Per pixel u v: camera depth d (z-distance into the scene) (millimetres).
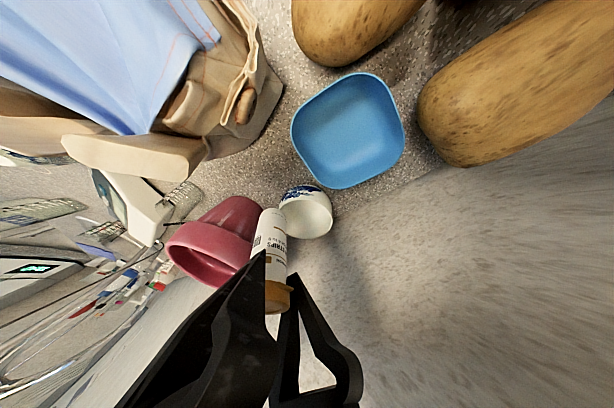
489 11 94
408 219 199
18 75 65
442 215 163
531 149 147
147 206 240
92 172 227
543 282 95
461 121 81
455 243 132
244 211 213
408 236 182
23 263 1055
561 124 79
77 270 1279
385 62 113
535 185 126
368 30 67
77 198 371
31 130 68
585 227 104
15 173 321
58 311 248
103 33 54
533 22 69
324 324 80
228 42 67
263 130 176
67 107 71
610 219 104
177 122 65
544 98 74
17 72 65
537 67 68
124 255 760
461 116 80
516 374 84
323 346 64
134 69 52
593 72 71
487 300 98
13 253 1000
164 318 586
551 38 67
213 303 60
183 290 690
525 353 86
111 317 1355
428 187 205
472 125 80
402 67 112
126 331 927
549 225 109
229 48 68
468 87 75
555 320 88
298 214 243
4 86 68
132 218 242
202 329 50
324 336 69
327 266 245
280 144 185
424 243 159
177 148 54
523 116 77
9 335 1164
